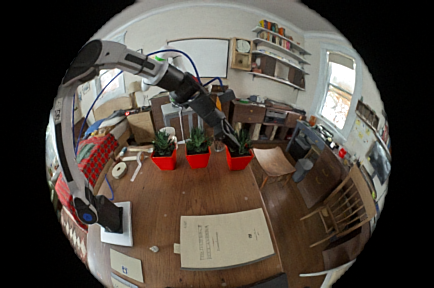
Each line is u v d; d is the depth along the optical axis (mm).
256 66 1276
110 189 255
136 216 222
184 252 162
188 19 652
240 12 573
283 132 1896
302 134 1779
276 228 842
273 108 1463
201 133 326
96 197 139
